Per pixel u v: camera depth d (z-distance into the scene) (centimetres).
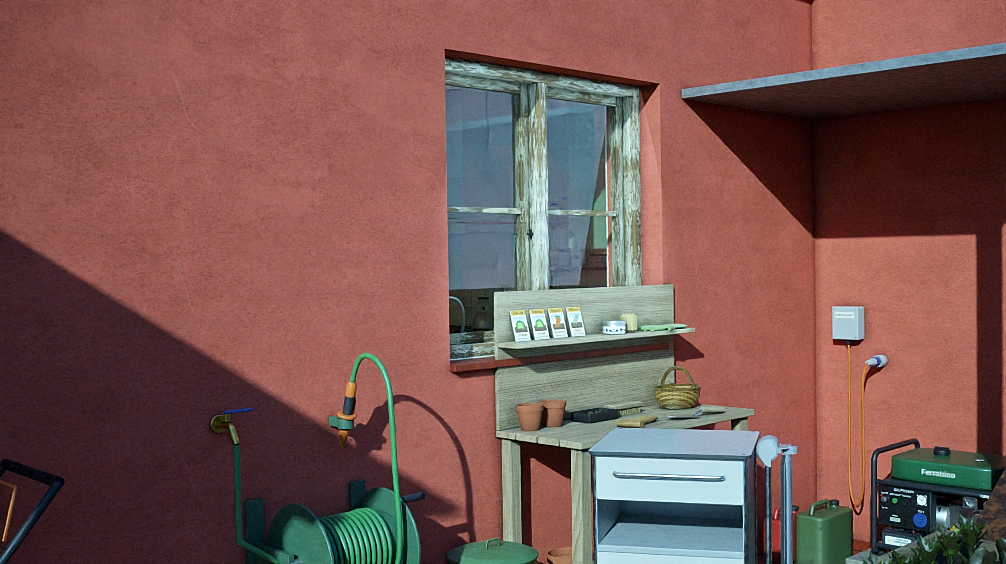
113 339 297.3
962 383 500.6
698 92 468.2
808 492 550.3
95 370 293.8
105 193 295.5
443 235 380.2
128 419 300.4
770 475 313.9
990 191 488.9
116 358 297.9
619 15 445.5
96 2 293.2
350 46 352.2
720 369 496.0
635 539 315.9
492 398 396.9
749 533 312.3
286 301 336.0
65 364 288.0
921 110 510.9
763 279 520.2
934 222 508.1
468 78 411.1
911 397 518.5
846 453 543.6
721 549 303.1
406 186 368.6
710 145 489.8
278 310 334.0
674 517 341.8
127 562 300.2
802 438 545.8
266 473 331.2
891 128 521.9
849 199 538.8
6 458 277.3
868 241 532.2
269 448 331.9
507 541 381.5
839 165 542.1
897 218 521.2
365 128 356.6
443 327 380.4
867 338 534.0
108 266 296.2
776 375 528.7
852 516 499.1
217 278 319.4
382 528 327.1
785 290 533.9
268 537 328.3
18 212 279.2
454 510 384.3
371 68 358.1
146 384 304.1
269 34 331.1
